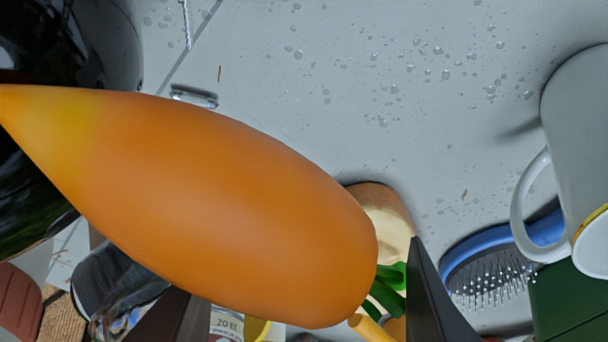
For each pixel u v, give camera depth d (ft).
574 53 0.954
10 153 0.576
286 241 0.404
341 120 1.143
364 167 1.255
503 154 1.185
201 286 0.405
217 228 0.378
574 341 1.352
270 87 1.085
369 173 1.270
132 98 0.379
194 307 0.459
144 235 0.370
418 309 0.485
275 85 1.080
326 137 1.186
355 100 1.096
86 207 0.368
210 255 0.384
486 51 0.974
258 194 0.393
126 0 0.718
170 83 1.092
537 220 1.369
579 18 0.894
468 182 1.270
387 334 1.709
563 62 0.973
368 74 1.041
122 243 0.382
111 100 0.368
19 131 0.346
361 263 0.452
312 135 1.184
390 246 1.295
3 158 0.572
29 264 1.455
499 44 0.958
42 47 0.573
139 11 0.958
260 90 1.093
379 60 1.013
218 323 1.855
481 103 1.074
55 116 0.348
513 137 1.141
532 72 1.000
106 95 0.372
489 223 1.392
